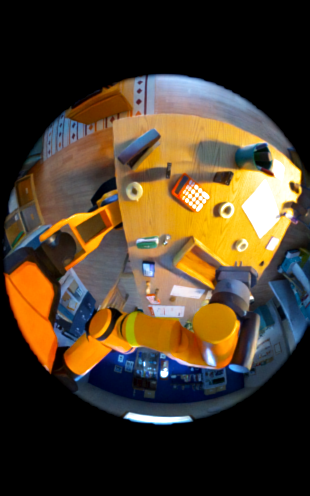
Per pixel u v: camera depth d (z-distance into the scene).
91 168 0.858
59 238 0.292
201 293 0.655
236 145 0.224
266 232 0.378
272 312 1.935
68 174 0.864
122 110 0.495
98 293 2.277
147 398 1.754
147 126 0.222
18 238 0.714
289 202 0.275
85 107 0.278
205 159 0.268
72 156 0.752
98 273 1.812
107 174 0.904
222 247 0.445
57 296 0.219
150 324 0.192
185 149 0.258
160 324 0.185
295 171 0.185
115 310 0.230
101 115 0.473
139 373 2.456
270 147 0.185
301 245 1.106
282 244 1.170
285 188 0.250
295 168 0.177
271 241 0.391
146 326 0.191
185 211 0.371
